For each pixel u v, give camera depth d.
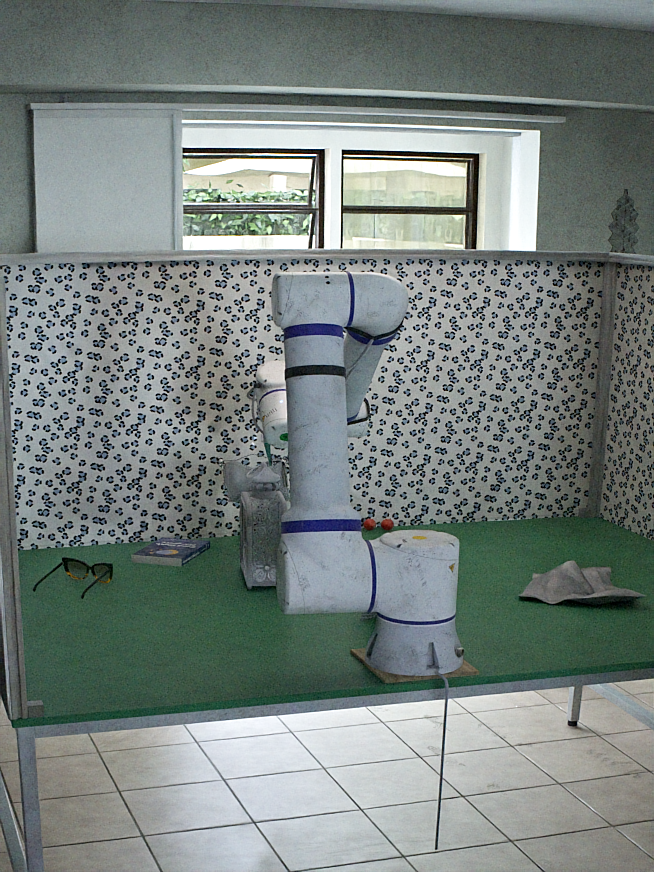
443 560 2.673
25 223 4.540
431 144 7.285
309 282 2.647
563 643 2.953
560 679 2.811
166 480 3.784
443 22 4.301
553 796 3.863
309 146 7.121
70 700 2.632
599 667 2.812
